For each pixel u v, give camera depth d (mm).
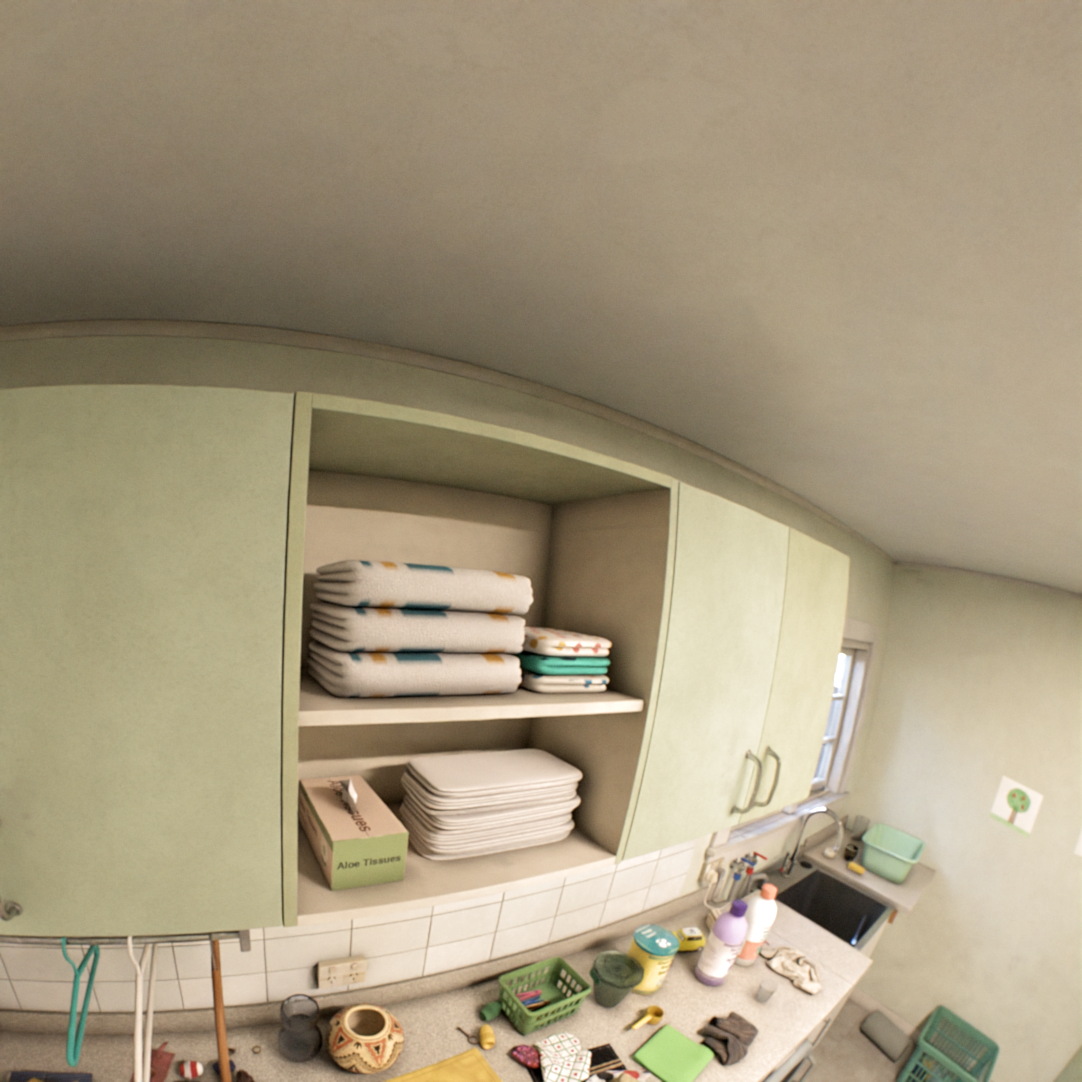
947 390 322
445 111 250
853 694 1685
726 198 257
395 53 182
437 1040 1001
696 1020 962
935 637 1399
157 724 512
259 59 185
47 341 629
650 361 677
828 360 460
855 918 1355
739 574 726
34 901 510
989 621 1066
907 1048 1068
